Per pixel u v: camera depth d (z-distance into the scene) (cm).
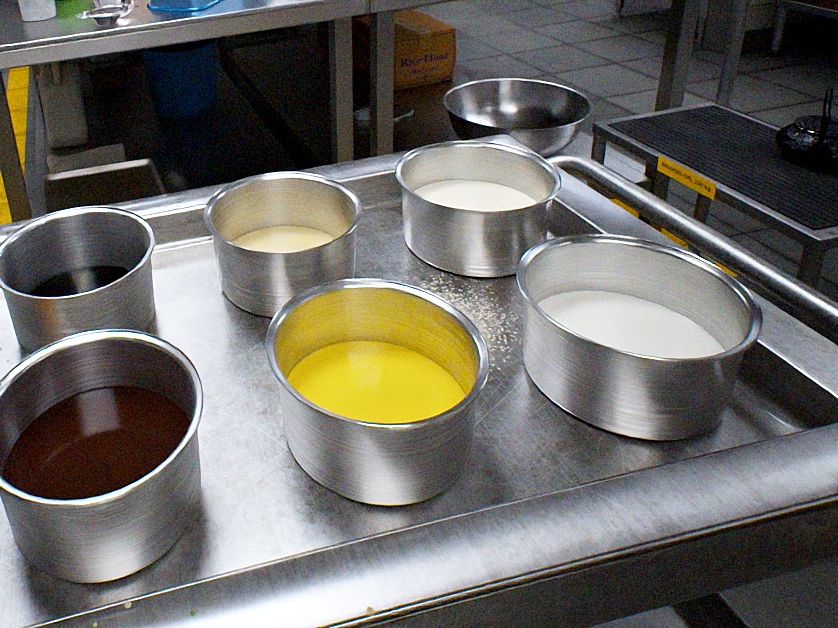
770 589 111.8
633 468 44.9
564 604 37.1
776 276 57.8
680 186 217.1
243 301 61.2
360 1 144.7
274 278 58.5
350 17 148.3
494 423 48.8
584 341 45.2
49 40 135.4
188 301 63.9
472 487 44.6
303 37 322.3
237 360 56.5
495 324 57.6
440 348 50.4
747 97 268.3
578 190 68.1
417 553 37.5
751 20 302.0
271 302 59.6
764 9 301.2
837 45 305.4
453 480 44.4
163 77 238.1
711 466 40.7
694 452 45.6
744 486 39.4
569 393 48.2
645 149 137.9
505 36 358.0
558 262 55.2
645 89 283.5
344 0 144.0
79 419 48.7
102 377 50.8
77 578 41.0
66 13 152.5
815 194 118.5
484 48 345.0
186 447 40.5
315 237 68.2
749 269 59.6
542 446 46.9
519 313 58.5
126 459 45.3
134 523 39.9
